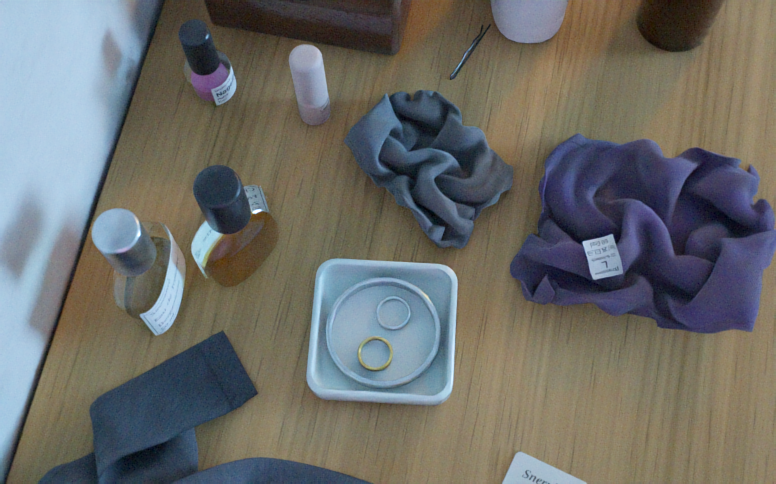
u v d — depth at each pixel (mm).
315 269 688
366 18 701
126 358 669
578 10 753
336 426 653
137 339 673
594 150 703
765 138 717
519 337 671
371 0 680
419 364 662
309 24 722
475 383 661
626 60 739
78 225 693
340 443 649
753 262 643
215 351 668
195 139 721
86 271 689
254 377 664
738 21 749
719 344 668
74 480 619
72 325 677
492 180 689
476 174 692
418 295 671
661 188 684
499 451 647
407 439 650
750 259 645
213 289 684
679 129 720
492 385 661
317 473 638
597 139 718
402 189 680
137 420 642
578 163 695
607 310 648
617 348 668
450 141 699
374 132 682
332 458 646
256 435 651
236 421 655
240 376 662
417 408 656
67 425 655
